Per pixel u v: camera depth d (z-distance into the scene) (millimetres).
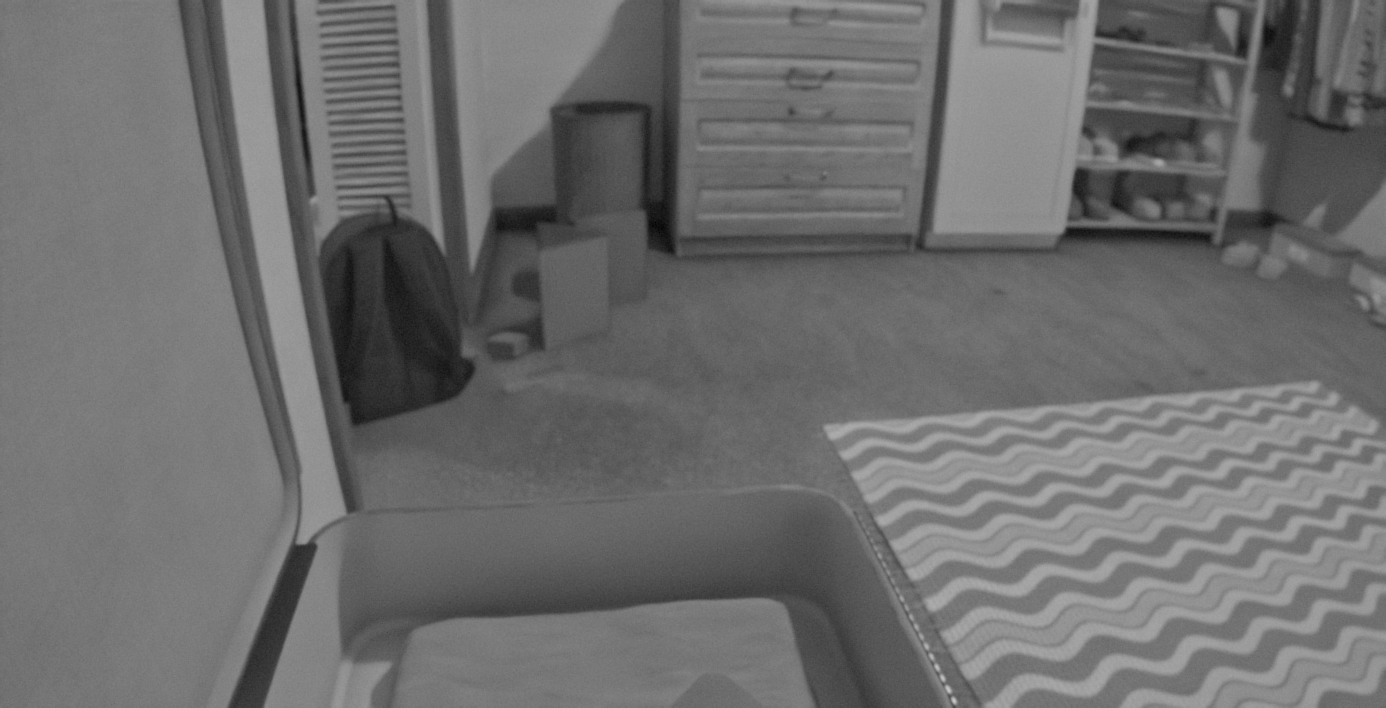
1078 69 2602
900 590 1276
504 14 2687
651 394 1857
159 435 321
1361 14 2408
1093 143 2972
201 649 334
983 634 1177
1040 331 2231
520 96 2823
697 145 2553
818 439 1694
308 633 435
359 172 1863
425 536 504
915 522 1434
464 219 2110
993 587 1273
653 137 2963
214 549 363
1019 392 1896
